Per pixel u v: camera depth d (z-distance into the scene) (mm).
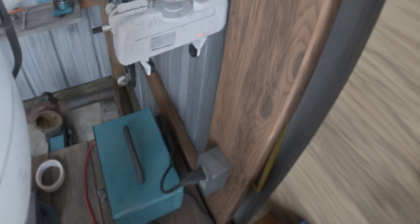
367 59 148
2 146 53
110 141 621
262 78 303
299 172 231
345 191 172
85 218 576
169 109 858
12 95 71
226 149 439
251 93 332
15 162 57
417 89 113
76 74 1899
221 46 466
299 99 277
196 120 676
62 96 1897
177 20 341
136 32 336
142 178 517
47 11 1411
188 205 602
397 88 127
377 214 139
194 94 653
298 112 290
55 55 1744
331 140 187
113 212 470
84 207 602
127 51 344
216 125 466
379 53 138
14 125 63
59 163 691
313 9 209
